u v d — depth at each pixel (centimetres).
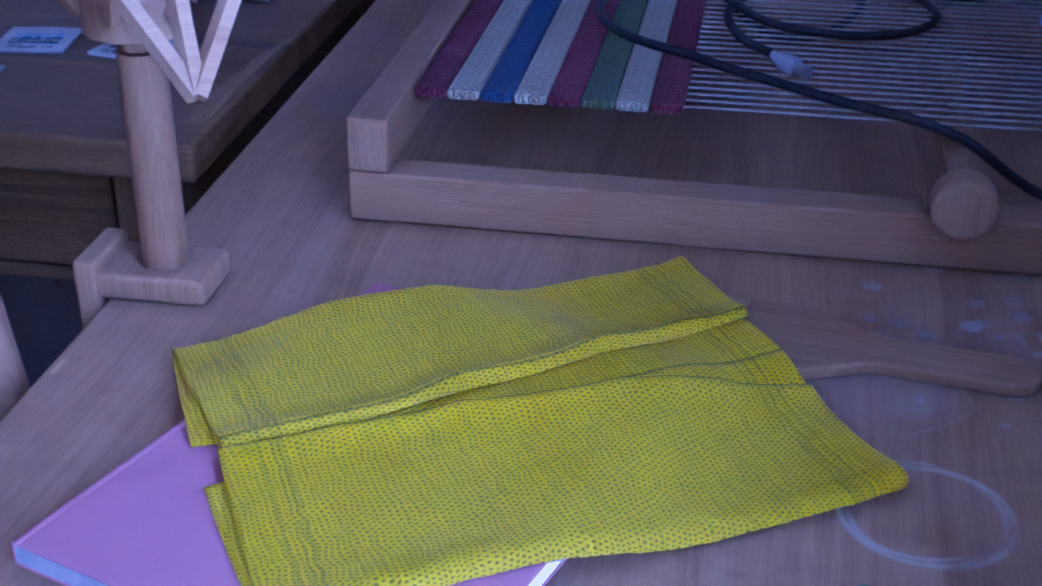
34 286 163.0
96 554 50.8
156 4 62.0
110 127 88.5
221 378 60.5
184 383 61.8
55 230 96.0
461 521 51.9
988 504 55.5
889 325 67.6
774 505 54.4
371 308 65.5
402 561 49.7
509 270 72.2
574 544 50.9
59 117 89.9
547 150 85.9
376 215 76.9
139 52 64.0
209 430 57.3
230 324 67.3
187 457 56.0
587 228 75.1
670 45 84.1
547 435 56.7
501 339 63.3
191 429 57.3
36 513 54.6
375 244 74.7
